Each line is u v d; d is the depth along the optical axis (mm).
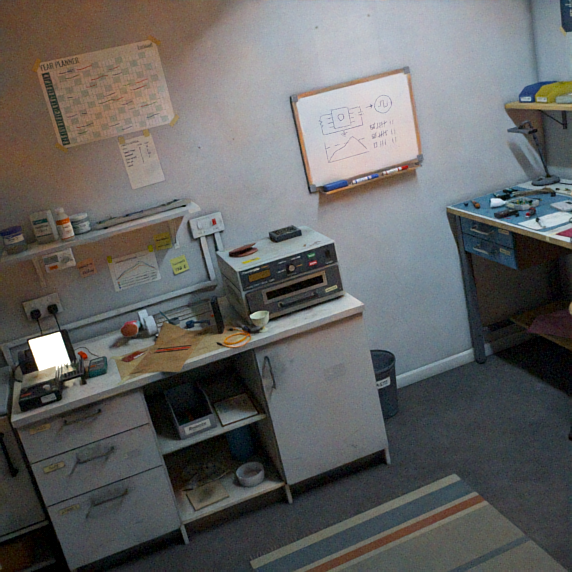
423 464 3153
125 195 3168
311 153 3374
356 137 3424
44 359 2897
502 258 3348
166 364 2778
